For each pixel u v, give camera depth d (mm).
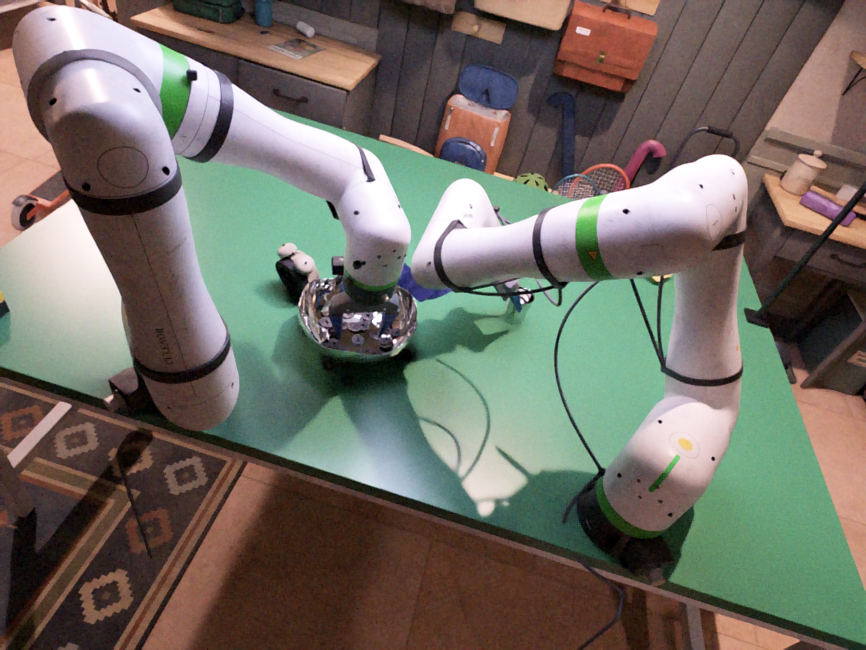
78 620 1383
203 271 1297
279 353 1164
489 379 1233
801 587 1015
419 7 2296
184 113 684
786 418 1339
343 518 1718
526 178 2452
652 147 2403
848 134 2249
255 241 1415
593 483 1048
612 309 1515
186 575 1512
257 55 2164
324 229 1512
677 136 2387
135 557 1513
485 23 2273
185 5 2308
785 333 2887
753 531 1083
